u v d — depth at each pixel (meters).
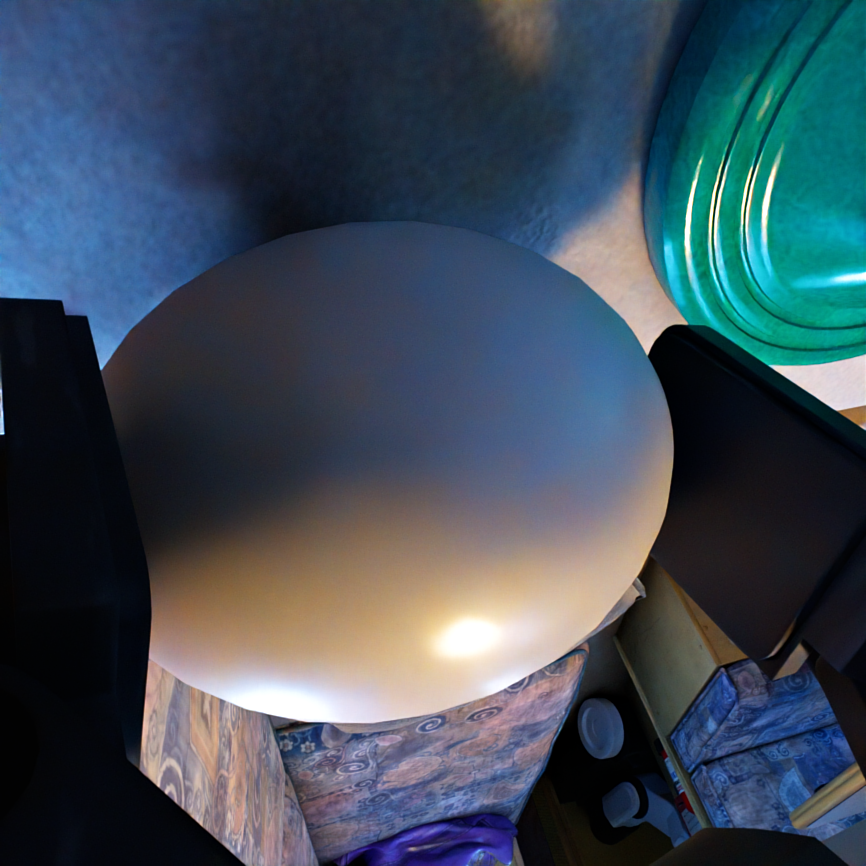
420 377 0.071
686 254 0.119
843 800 1.355
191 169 0.097
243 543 0.069
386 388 0.070
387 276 0.076
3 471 0.058
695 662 1.858
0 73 0.083
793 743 1.993
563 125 0.107
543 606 0.077
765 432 0.093
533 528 0.073
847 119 0.102
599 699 2.626
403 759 1.250
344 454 0.068
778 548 0.092
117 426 0.076
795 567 0.090
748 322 0.135
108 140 0.092
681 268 0.121
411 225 0.088
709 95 0.100
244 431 0.070
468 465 0.070
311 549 0.069
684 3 0.099
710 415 0.100
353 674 0.075
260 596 0.070
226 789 0.577
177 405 0.072
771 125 0.105
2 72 0.083
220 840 0.551
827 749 1.983
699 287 0.125
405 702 0.080
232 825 0.596
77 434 0.051
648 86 0.106
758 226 0.118
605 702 2.607
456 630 0.074
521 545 0.073
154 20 0.084
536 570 0.075
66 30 0.082
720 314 0.131
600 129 0.109
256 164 0.099
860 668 0.087
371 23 0.090
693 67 0.101
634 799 2.694
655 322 0.142
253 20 0.086
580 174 0.113
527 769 1.490
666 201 0.112
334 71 0.093
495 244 0.087
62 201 0.095
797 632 0.093
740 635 0.097
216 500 0.070
